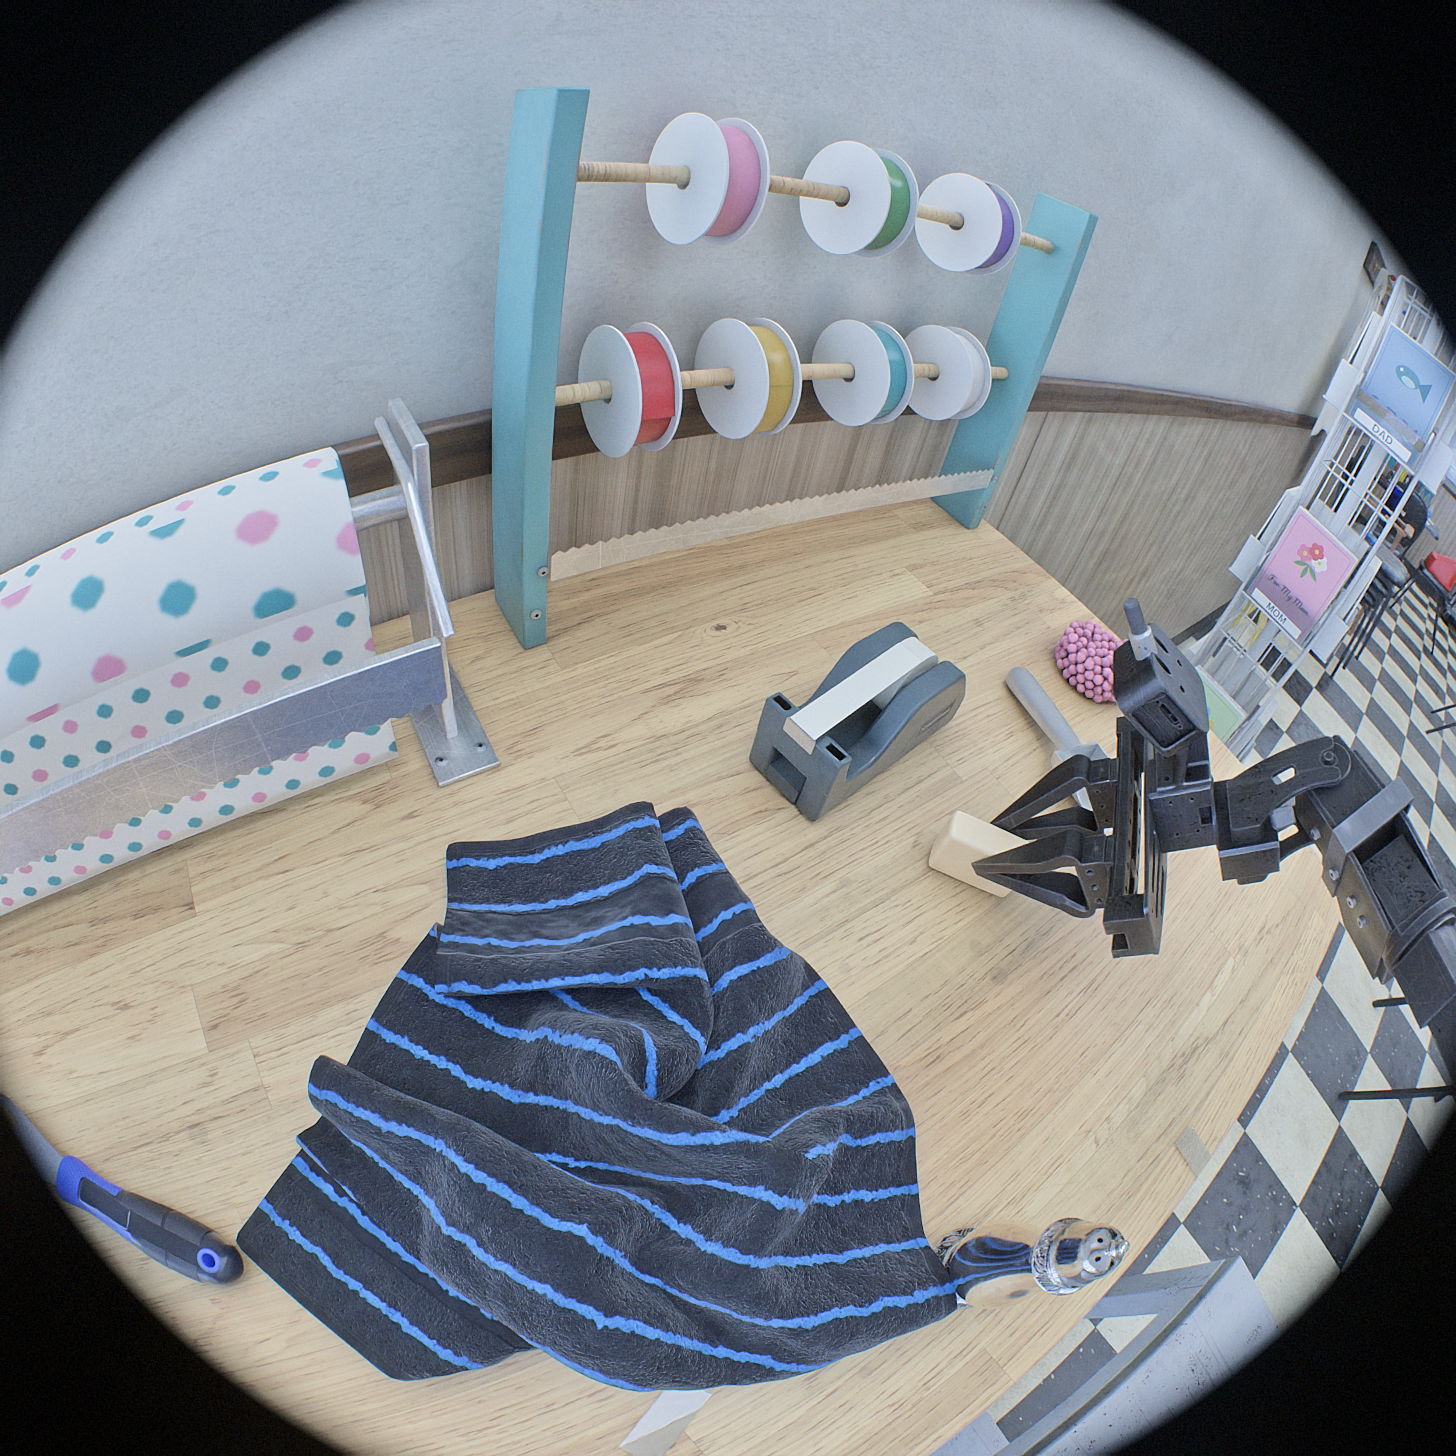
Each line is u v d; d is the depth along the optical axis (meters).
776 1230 0.239
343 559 0.285
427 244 0.319
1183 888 0.450
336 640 0.308
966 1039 0.357
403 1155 0.246
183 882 0.325
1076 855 0.336
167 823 0.310
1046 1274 0.193
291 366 0.323
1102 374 0.793
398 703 0.282
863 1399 0.219
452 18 0.213
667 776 0.441
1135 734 0.384
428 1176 0.245
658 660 0.505
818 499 0.547
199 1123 0.244
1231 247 0.723
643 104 0.312
